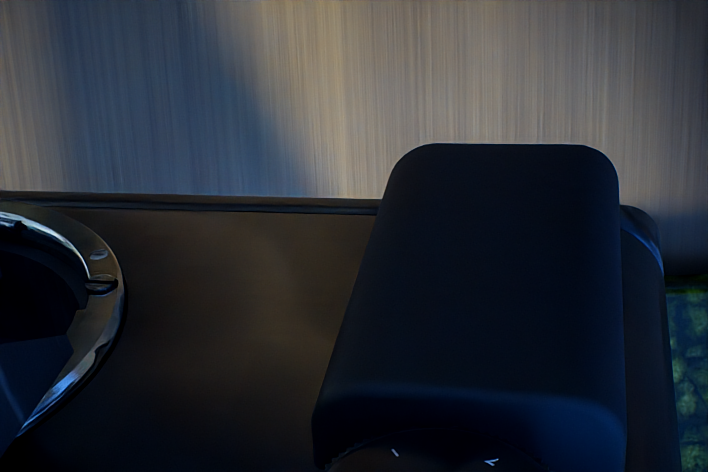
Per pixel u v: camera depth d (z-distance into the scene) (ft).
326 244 0.364
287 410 0.294
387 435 0.251
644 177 0.723
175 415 0.297
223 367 0.313
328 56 0.780
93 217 0.397
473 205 0.321
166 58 0.830
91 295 0.341
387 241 0.312
